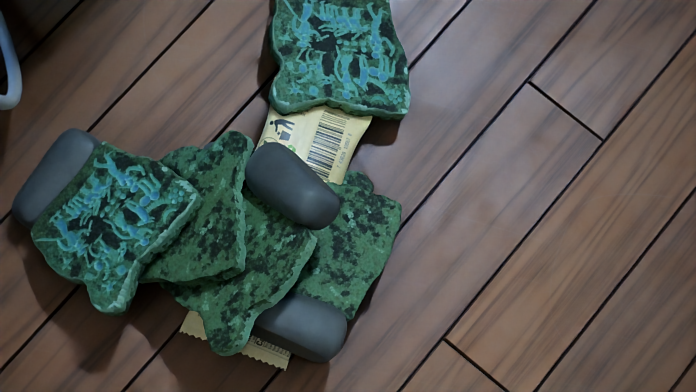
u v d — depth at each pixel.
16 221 0.756
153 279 0.711
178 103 0.781
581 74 0.800
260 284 0.672
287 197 0.670
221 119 0.779
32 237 0.726
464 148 0.783
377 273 0.728
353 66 0.760
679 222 0.779
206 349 0.743
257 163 0.695
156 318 0.746
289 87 0.745
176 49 0.790
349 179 0.763
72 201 0.725
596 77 0.801
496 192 0.777
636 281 0.768
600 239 0.773
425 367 0.747
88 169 0.728
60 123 0.773
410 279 0.760
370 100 0.755
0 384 0.731
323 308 0.701
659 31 0.811
